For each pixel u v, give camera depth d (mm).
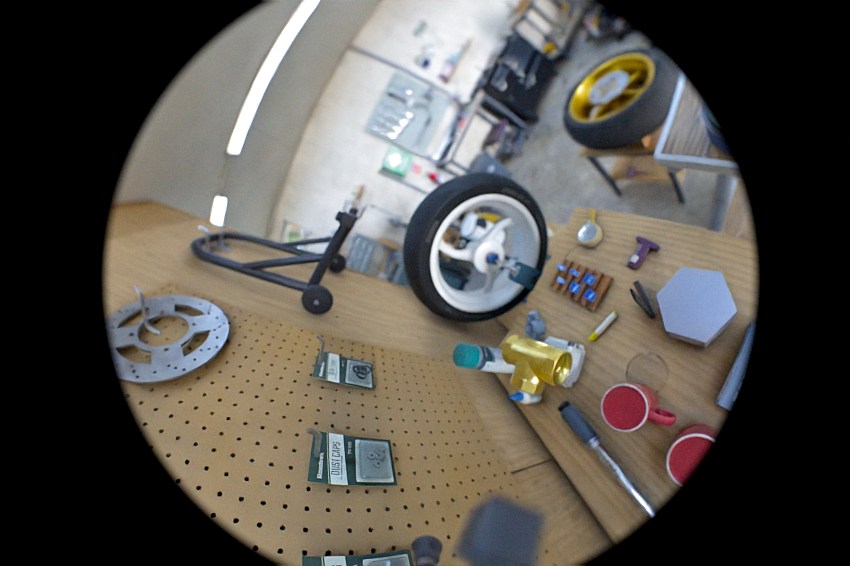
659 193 880
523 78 1903
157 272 327
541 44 2119
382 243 2448
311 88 1620
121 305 202
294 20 752
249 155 1282
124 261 270
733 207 442
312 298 528
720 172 173
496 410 490
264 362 315
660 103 436
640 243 358
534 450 389
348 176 2354
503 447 377
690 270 212
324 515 154
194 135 678
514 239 926
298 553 104
